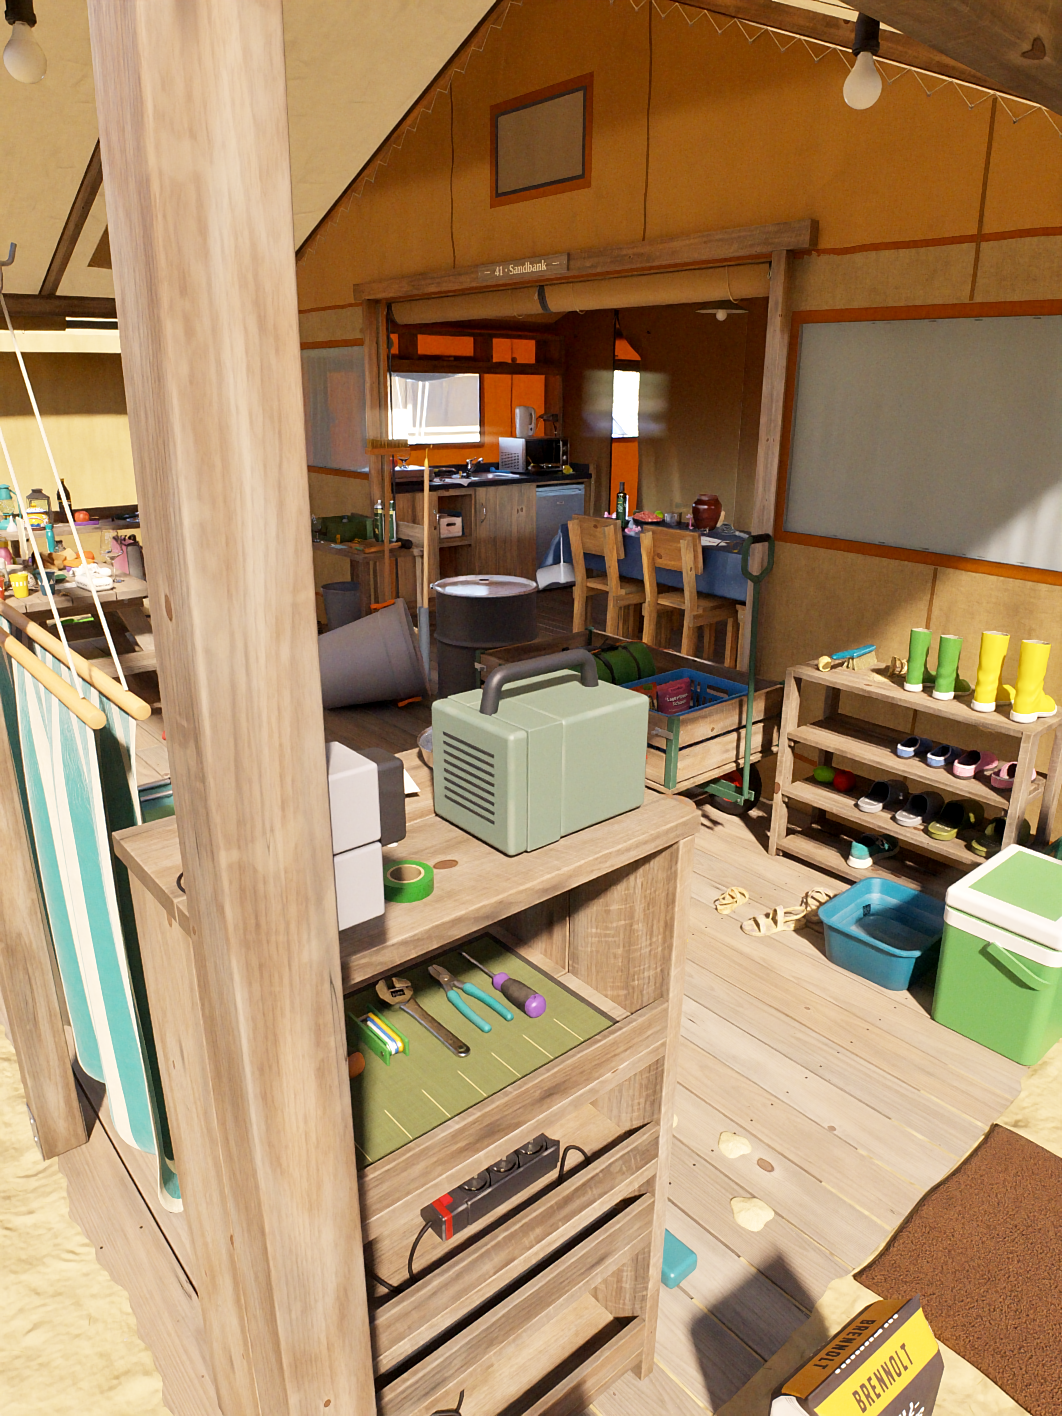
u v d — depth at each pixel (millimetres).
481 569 7090
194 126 529
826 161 3069
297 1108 760
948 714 2739
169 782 3023
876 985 2621
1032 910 2244
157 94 512
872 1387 1206
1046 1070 2280
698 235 3425
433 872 1033
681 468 7166
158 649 671
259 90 547
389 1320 1078
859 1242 1812
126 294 585
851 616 3371
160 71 510
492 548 7109
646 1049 1292
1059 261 2609
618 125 3715
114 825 1617
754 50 3186
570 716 1105
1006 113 2630
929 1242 1798
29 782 1771
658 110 3531
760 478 3441
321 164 5015
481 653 3758
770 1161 2012
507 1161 1344
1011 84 1230
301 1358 835
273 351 594
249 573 621
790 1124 2116
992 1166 1979
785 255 3177
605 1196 1318
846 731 3202
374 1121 1150
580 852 1121
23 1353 1571
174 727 678
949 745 2926
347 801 732
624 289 3886
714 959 2742
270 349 592
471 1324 1210
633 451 8818
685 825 1216
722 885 3165
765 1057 2335
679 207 3563
